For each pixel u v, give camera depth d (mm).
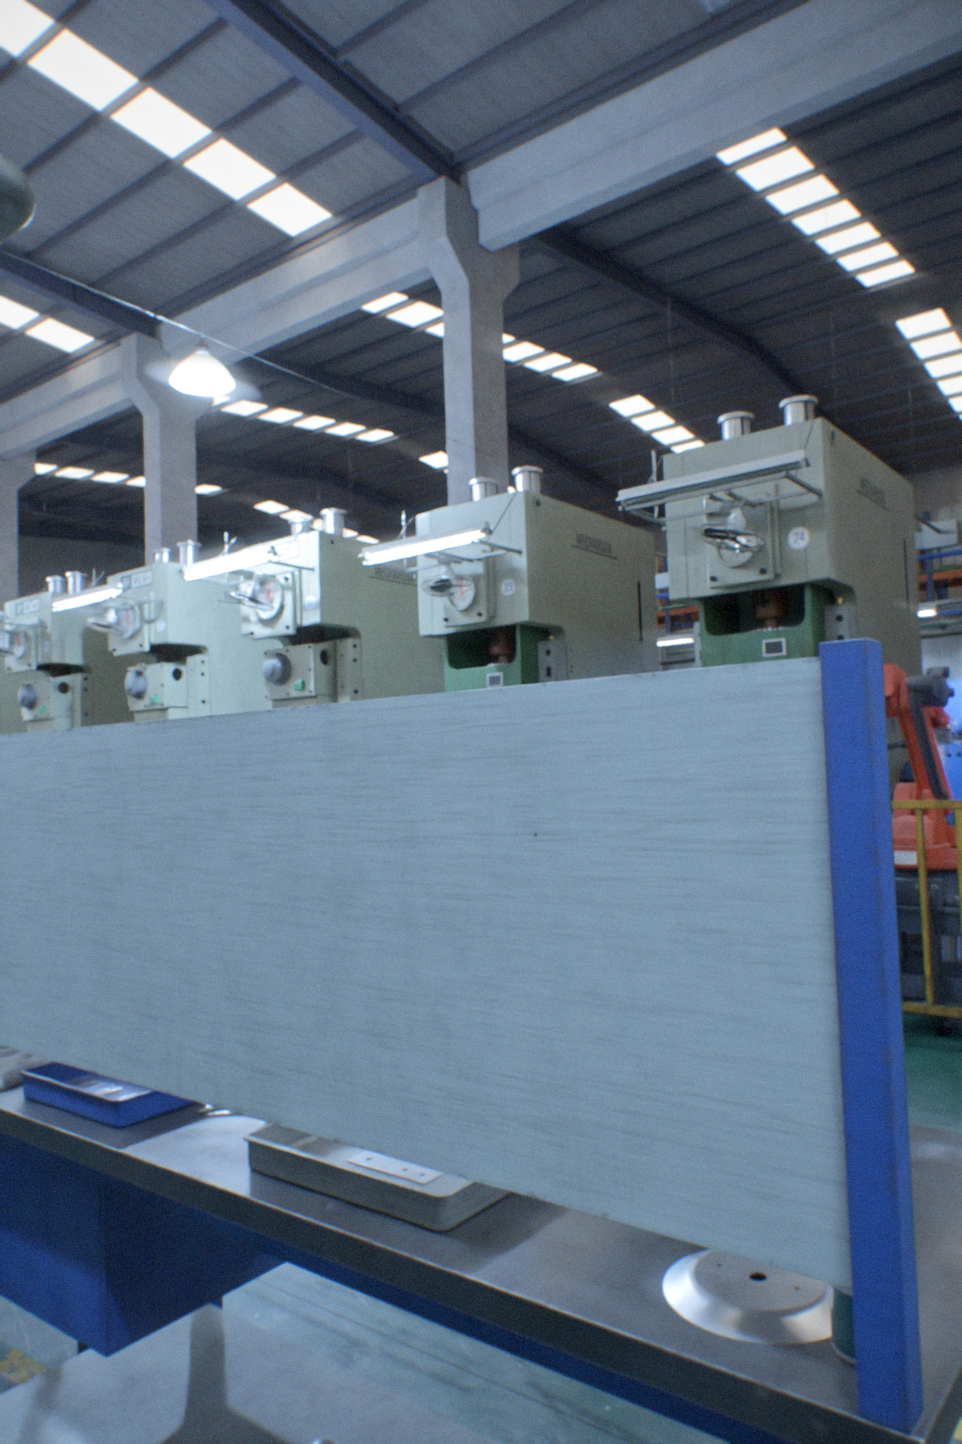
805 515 6701
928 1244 1080
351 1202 1228
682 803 926
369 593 10119
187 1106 1617
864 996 804
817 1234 841
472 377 12770
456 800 1090
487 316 13104
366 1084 1163
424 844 1117
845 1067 812
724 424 7574
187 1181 1335
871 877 803
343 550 9864
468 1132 1070
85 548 34130
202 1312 2221
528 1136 1022
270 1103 1264
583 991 986
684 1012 920
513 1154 1033
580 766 994
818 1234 840
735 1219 885
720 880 901
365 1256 1133
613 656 9102
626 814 961
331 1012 1201
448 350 13005
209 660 11466
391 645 10331
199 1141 1459
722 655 7164
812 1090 846
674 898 928
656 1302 981
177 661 11399
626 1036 956
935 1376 850
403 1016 1130
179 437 17190
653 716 946
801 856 856
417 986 1118
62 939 1570
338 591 9777
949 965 5406
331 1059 1199
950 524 9508
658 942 937
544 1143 1010
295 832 1247
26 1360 2407
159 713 11394
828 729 827
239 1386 1946
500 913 1050
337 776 1204
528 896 1029
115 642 11473
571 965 995
